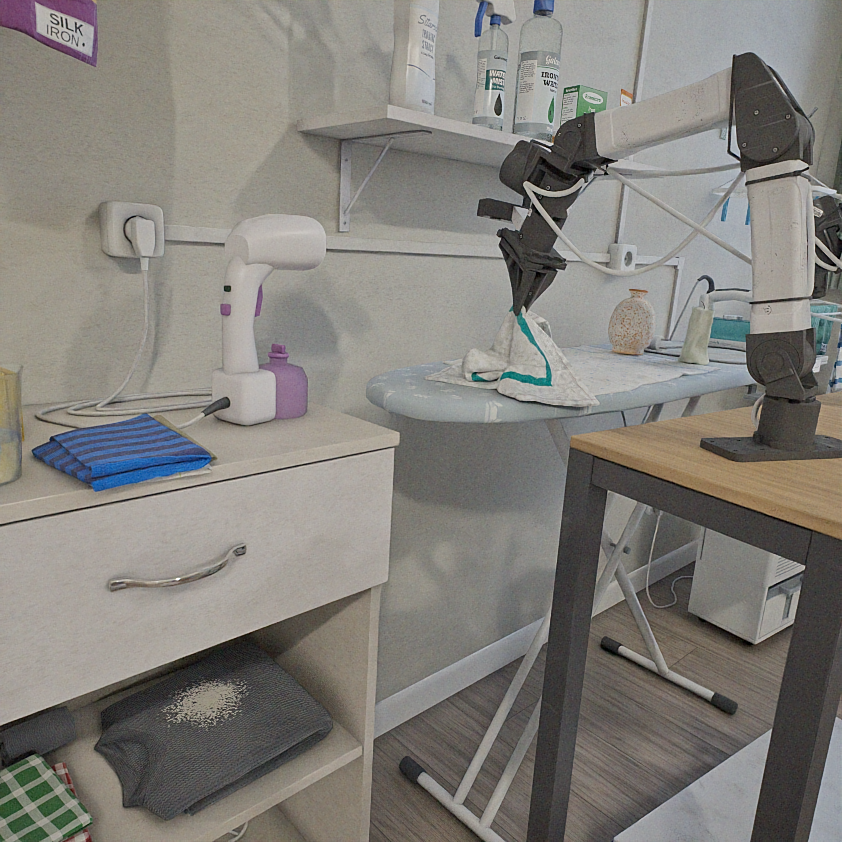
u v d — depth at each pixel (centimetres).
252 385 89.3
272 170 113.3
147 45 96.7
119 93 95.6
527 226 102.8
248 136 109.3
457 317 150.2
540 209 99.7
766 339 83.0
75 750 101.0
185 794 90.1
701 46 192.0
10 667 65.1
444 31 130.9
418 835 135.0
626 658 198.2
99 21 92.2
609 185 177.4
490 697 177.4
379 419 141.3
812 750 67.7
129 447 72.2
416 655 166.1
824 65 248.5
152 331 105.7
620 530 222.7
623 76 171.3
